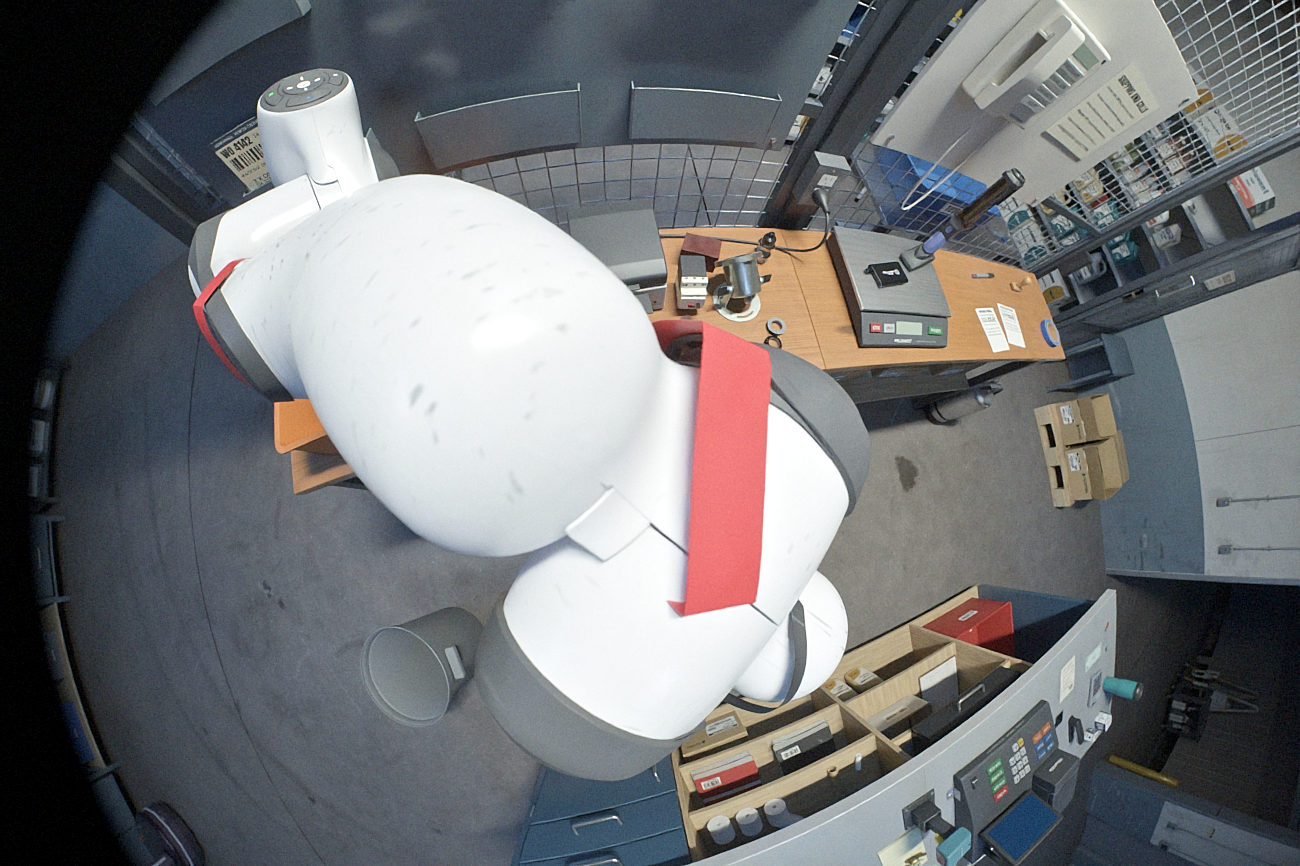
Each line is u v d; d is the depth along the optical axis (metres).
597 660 0.102
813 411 0.135
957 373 1.539
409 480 0.054
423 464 0.054
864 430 0.156
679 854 0.643
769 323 0.698
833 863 0.653
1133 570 2.453
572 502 0.085
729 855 0.602
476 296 0.052
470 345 0.052
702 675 0.117
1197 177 0.448
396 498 0.057
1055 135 0.444
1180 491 1.957
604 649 0.103
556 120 0.325
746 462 0.118
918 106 0.421
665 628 0.108
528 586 0.113
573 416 0.071
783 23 0.265
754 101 0.387
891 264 0.743
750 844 0.628
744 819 0.805
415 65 0.155
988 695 0.964
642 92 0.328
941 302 0.807
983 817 0.720
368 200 0.053
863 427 0.156
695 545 0.103
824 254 0.772
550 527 0.086
